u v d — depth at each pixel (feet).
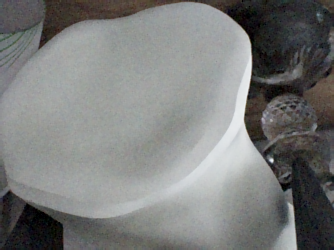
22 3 1.058
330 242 0.466
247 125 1.445
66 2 1.148
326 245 0.464
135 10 1.173
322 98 1.388
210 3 1.170
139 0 1.156
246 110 1.405
